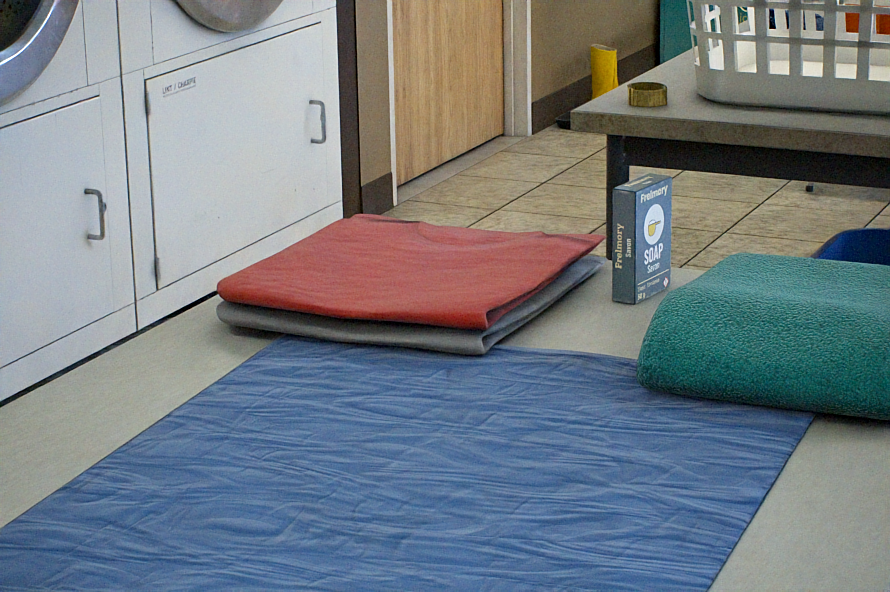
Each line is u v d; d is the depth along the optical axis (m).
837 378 1.634
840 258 3.474
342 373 1.781
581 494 1.514
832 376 1.636
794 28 2.741
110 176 4.495
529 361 1.799
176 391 1.755
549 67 6.675
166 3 4.619
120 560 1.416
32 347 4.298
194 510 1.498
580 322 1.918
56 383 1.780
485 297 1.836
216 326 1.925
